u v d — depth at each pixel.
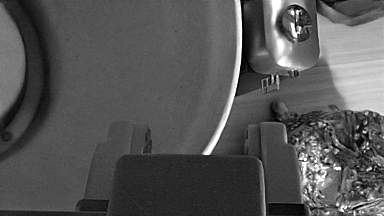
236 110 0.492
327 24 0.538
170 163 0.203
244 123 0.493
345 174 0.453
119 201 0.192
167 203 0.191
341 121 0.471
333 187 0.450
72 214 0.224
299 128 0.463
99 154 0.257
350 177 0.452
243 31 0.435
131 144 0.263
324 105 0.525
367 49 0.551
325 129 0.464
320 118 0.471
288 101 0.512
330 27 0.538
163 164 0.203
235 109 0.491
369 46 0.552
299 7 0.430
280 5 0.429
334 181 0.451
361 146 0.468
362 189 0.444
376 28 0.558
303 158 0.450
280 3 0.429
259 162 0.205
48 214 0.224
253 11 0.429
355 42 0.547
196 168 0.202
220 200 0.192
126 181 0.198
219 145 0.482
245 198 0.193
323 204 0.447
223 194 0.194
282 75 0.444
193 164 0.203
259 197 0.194
